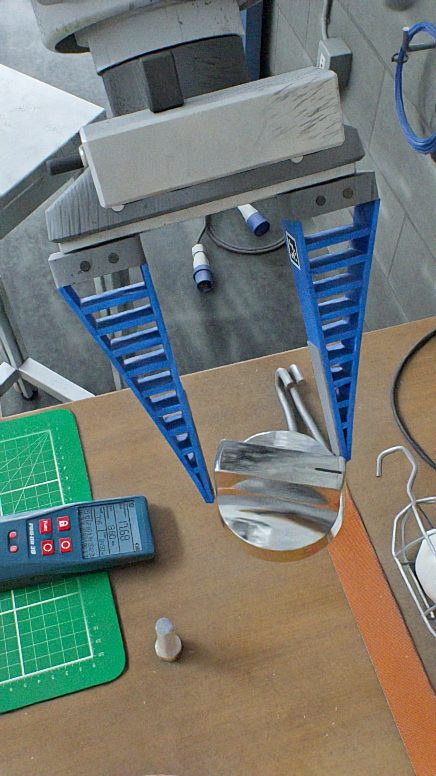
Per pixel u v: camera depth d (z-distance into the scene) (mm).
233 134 254
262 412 661
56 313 1863
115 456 636
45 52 2499
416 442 644
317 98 254
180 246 1994
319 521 352
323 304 356
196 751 508
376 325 1783
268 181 310
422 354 698
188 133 251
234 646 547
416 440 646
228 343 1811
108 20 274
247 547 360
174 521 603
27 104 899
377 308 1752
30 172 831
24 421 653
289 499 349
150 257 1971
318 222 2011
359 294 340
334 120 259
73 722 518
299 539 351
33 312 1865
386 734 514
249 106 251
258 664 540
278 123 255
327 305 352
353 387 352
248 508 357
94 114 888
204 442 644
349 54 1563
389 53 1408
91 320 329
